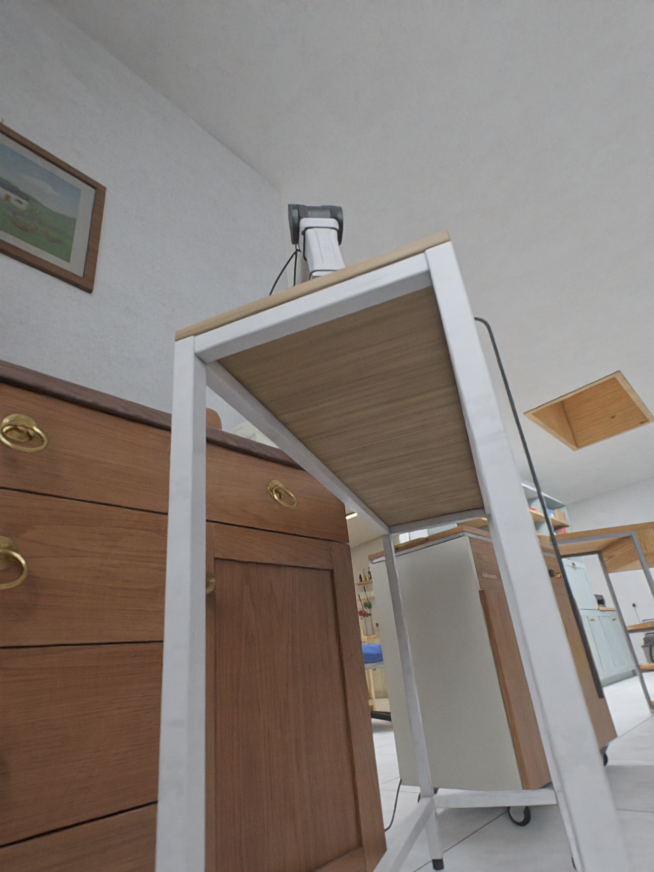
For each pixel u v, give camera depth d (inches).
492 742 48.35
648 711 107.99
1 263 43.89
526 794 38.61
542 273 114.54
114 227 55.39
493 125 81.11
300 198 89.57
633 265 115.42
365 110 76.68
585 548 114.49
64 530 24.17
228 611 29.78
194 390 19.05
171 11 62.84
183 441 18.10
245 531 32.62
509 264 110.70
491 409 14.22
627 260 113.67
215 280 65.23
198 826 13.63
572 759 10.68
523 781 45.59
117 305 51.74
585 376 161.05
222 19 64.18
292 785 28.76
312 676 32.79
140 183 61.24
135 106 66.05
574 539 101.89
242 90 72.16
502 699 48.63
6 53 52.97
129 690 23.74
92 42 64.26
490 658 50.34
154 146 65.95
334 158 83.31
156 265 58.12
